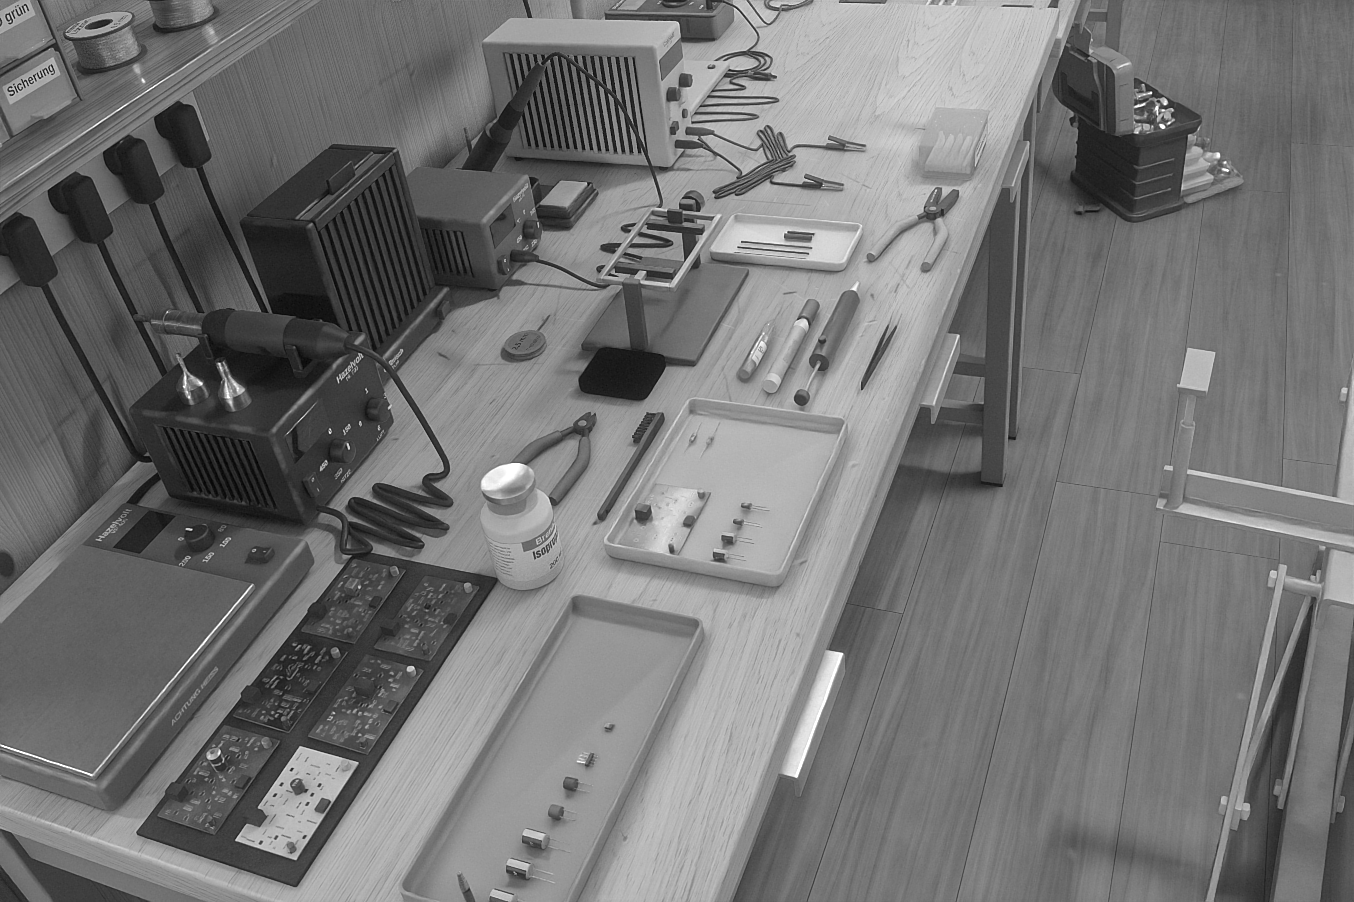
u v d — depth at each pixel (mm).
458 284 1380
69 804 894
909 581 2154
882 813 1806
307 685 949
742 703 895
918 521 2266
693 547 1022
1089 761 1831
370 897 807
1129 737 1854
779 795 1851
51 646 966
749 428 1133
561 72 1518
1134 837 1726
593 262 1400
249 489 1090
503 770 871
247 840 846
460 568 1040
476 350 1290
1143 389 2479
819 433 1116
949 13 1842
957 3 2014
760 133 1603
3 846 1044
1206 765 1800
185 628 964
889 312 1255
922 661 2015
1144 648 1980
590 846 815
